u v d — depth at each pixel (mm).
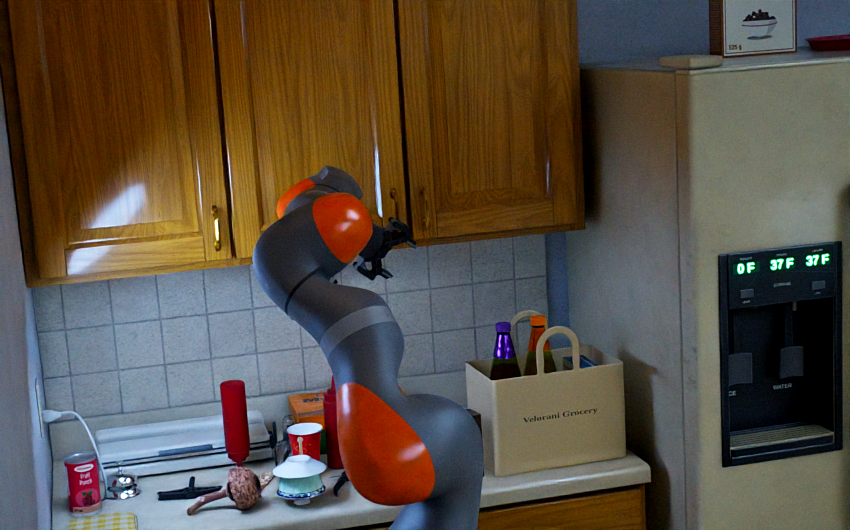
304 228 2363
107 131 2863
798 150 2751
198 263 2976
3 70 2810
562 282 3515
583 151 3269
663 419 2973
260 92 2929
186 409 3310
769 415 2962
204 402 3335
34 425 2640
